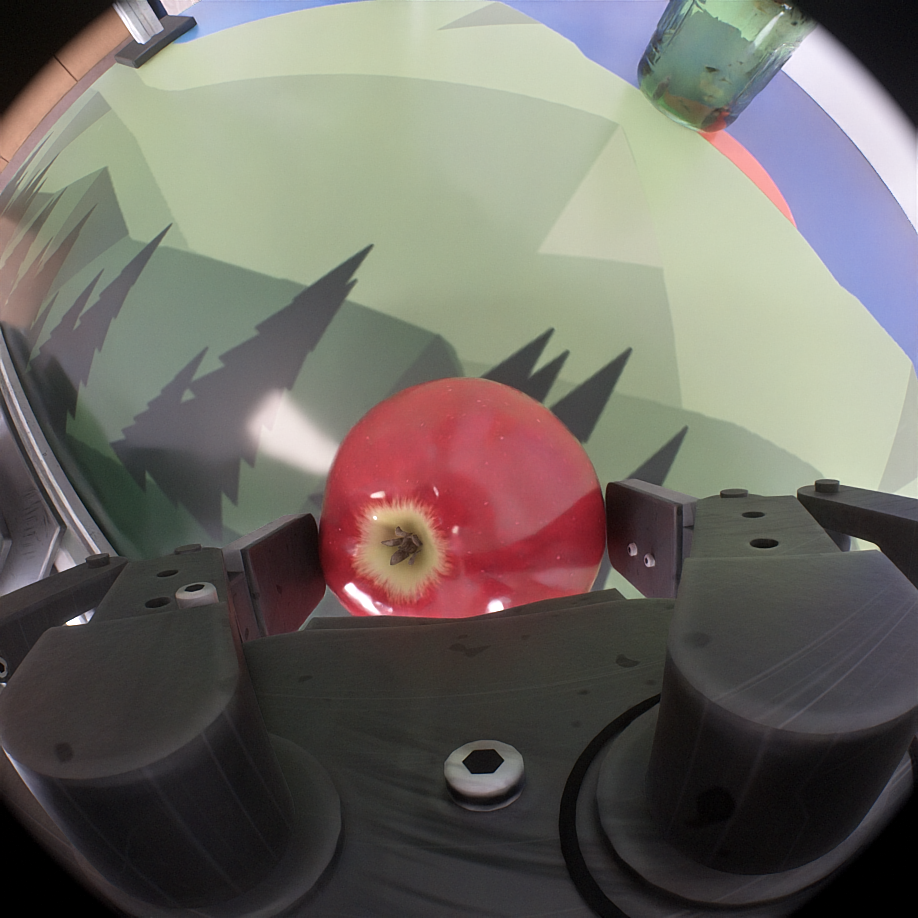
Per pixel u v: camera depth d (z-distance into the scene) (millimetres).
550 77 148
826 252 152
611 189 148
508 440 82
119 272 141
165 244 142
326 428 143
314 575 97
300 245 144
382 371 144
